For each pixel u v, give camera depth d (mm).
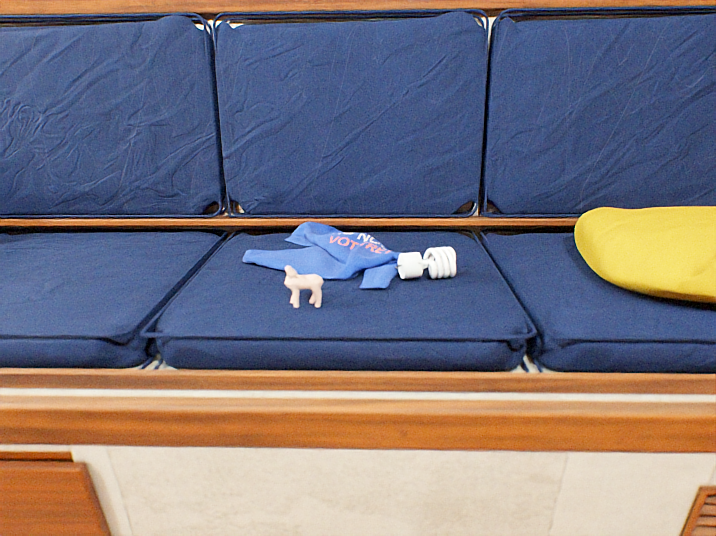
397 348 626
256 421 545
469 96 934
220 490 602
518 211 997
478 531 621
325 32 907
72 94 952
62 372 635
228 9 929
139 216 1019
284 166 977
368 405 543
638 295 717
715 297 631
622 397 618
